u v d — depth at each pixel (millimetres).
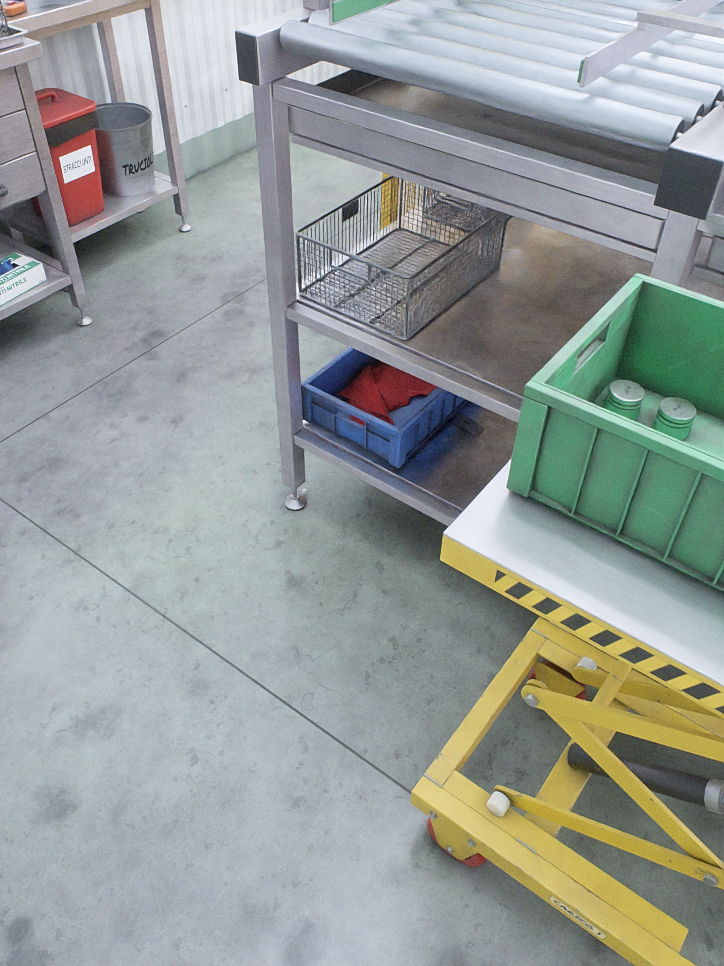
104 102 3171
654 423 1069
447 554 980
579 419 886
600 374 1080
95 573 2055
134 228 3344
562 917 1496
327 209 3487
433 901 1513
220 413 2509
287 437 2043
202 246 3245
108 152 2969
